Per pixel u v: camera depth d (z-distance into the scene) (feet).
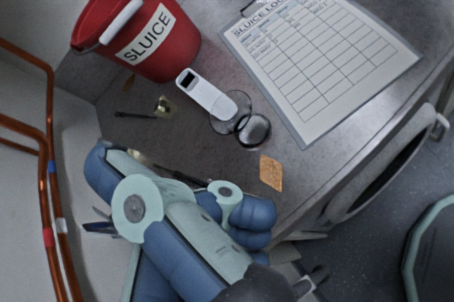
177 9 1.502
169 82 1.799
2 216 0.892
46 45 1.718
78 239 1.205
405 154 2.438
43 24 1.589
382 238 3.181
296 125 1.196
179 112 1.647
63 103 1.972
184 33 1.576
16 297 0.698
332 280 3.353
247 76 1.453
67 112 1.939
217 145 1.414
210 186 0.283
